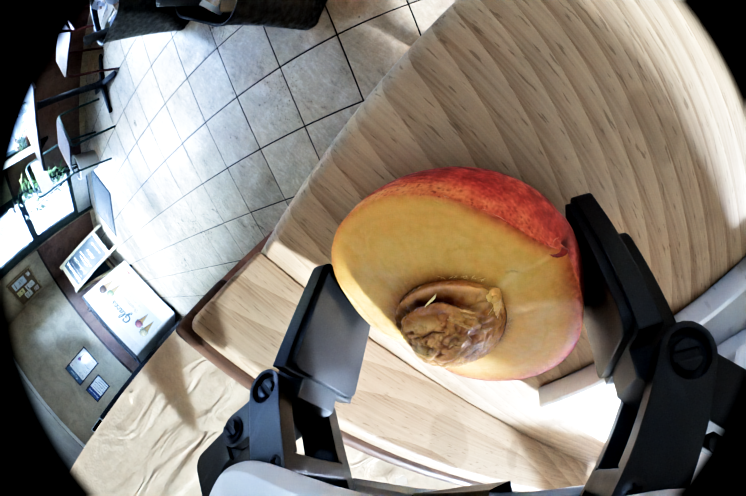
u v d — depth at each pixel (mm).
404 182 57
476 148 73
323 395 72
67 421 1305
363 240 66
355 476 99
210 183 1438
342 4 762
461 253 55
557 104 59
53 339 1652
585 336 101
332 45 870
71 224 1986
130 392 62
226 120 1167
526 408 148
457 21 54
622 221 70
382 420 111
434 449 117
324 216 102
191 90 1101
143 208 1837
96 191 2023
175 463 58
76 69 995
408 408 124
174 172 1475
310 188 97
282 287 119
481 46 57
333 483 54
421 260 61
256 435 52
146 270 2543
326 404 71
